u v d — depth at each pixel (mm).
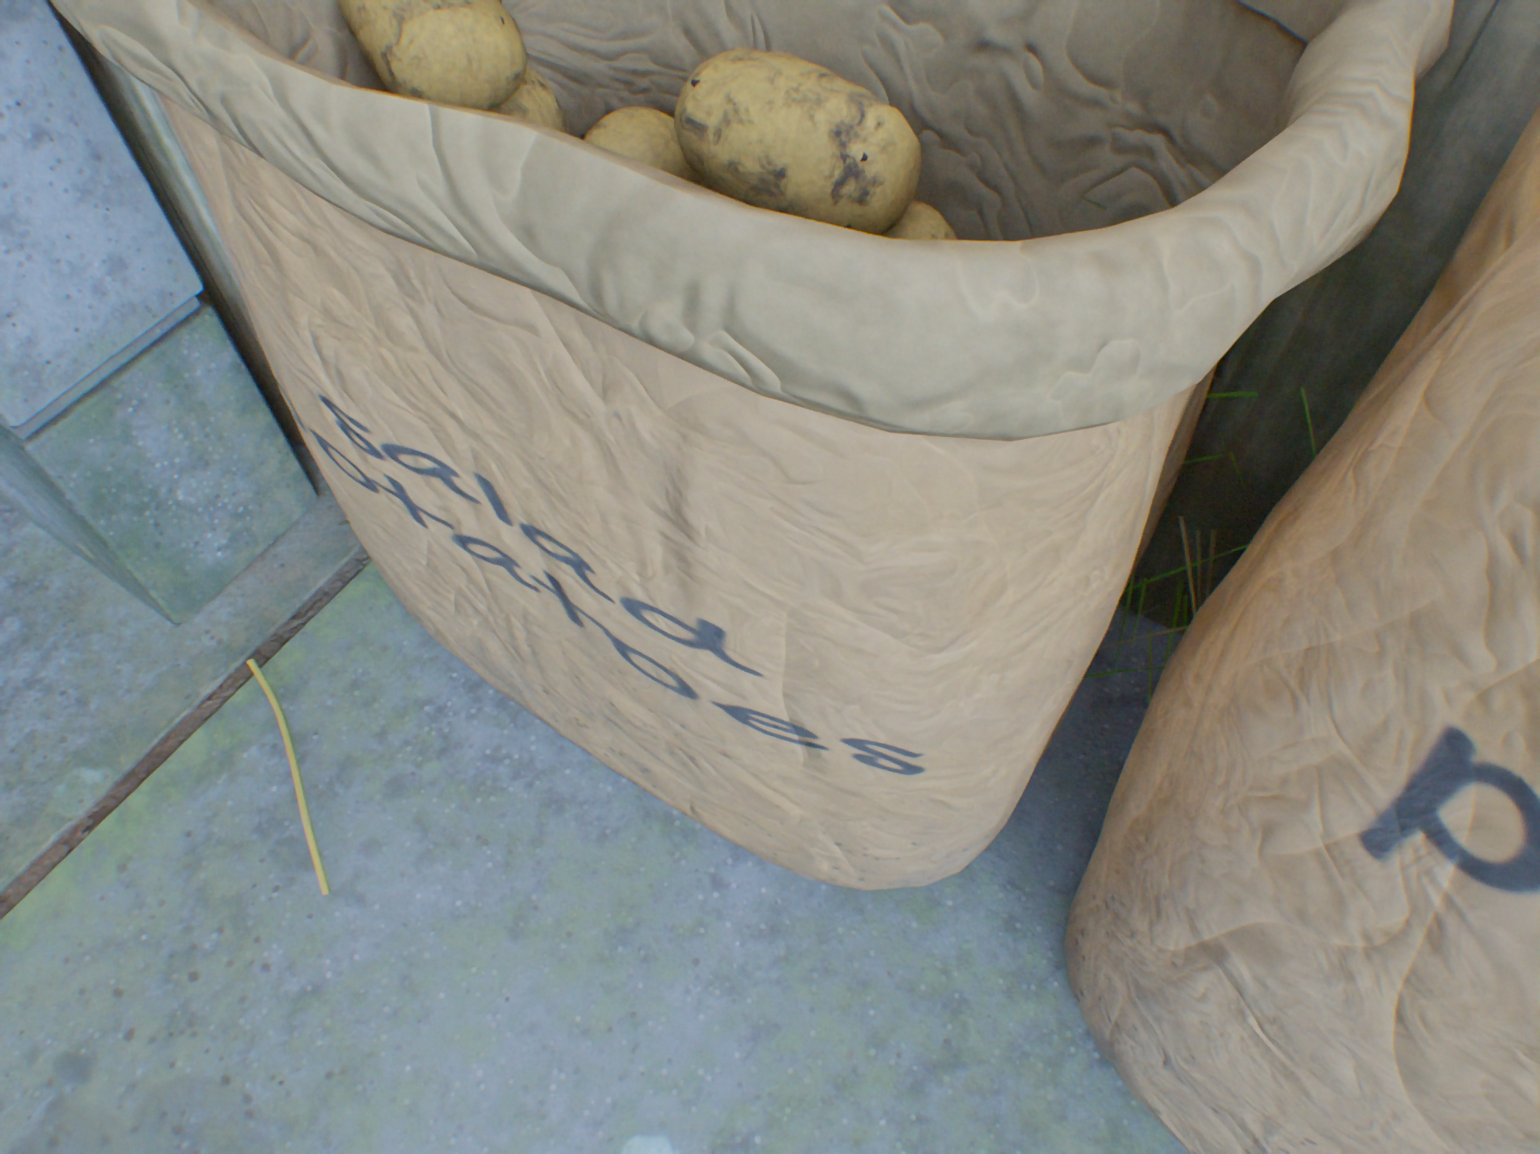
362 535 482
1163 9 323
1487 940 228
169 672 564
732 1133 449
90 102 414
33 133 402
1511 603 196
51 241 426
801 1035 468
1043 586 287
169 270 473
